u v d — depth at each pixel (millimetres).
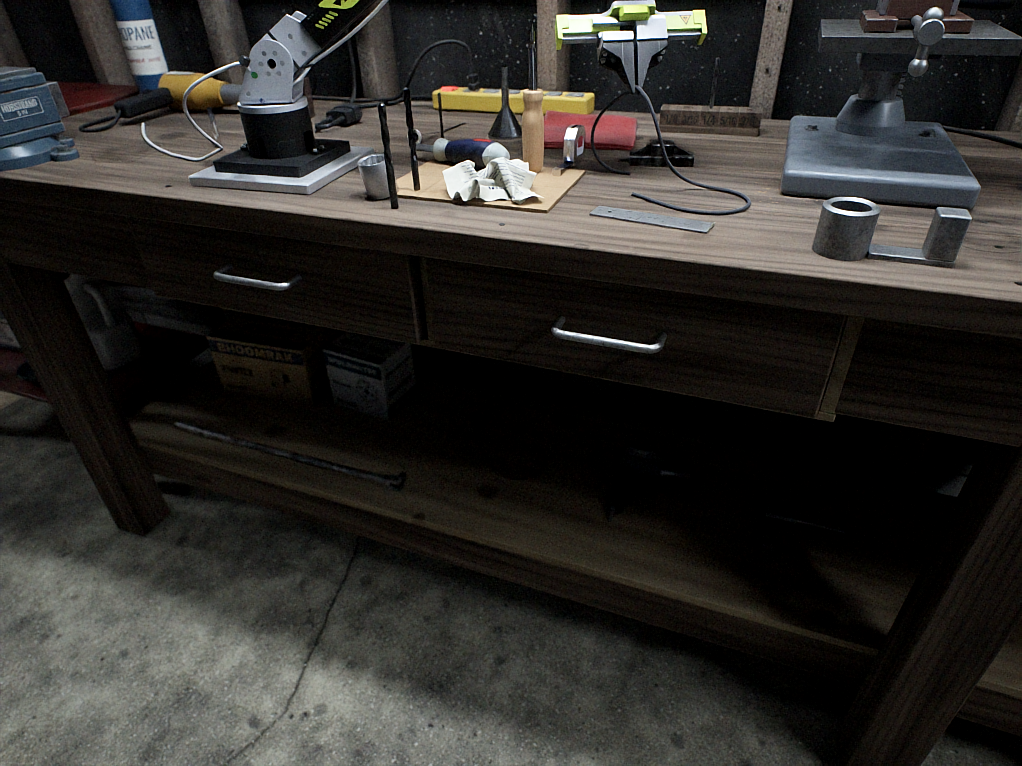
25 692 1244
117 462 1457
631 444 1432
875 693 977
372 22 1339
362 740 1150
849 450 1458
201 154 1048
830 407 723
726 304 682
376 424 1519
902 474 1291
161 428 1531
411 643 1307
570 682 1229
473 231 732
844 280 606
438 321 839
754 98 1149
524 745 1135
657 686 1217
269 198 851
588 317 752
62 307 1273
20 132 1015
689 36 807
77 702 1224
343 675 1254
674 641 1294
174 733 1170
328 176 893
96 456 1428
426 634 1323
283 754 1134
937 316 593
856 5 1094
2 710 1216
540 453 1416
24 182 963
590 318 752
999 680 960
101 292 1716
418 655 1285
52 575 1478
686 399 1545
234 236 891
